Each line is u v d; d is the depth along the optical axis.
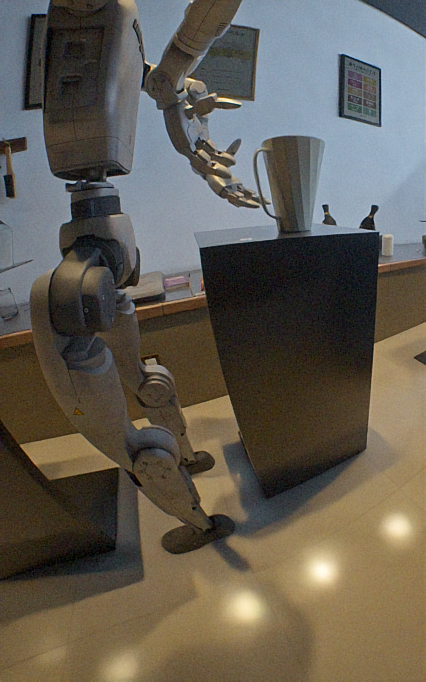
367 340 0.602
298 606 0.286
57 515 0.211
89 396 0.221
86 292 0.209
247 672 0.150
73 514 0.237
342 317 0.537
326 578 0.355
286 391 0.500
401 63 1.562
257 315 0.424
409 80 1.652
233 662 0.160
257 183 0.452
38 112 0.501
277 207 0.503
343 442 0.664
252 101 1.106
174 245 1.092
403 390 1.037
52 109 0.154
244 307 0.406
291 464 0.567
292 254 0.434
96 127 0.206
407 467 0.671
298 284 0.456
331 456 0.652
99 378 0.233
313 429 0.577
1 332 0.399
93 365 0.234
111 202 0.286
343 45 1.269
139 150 0.866
